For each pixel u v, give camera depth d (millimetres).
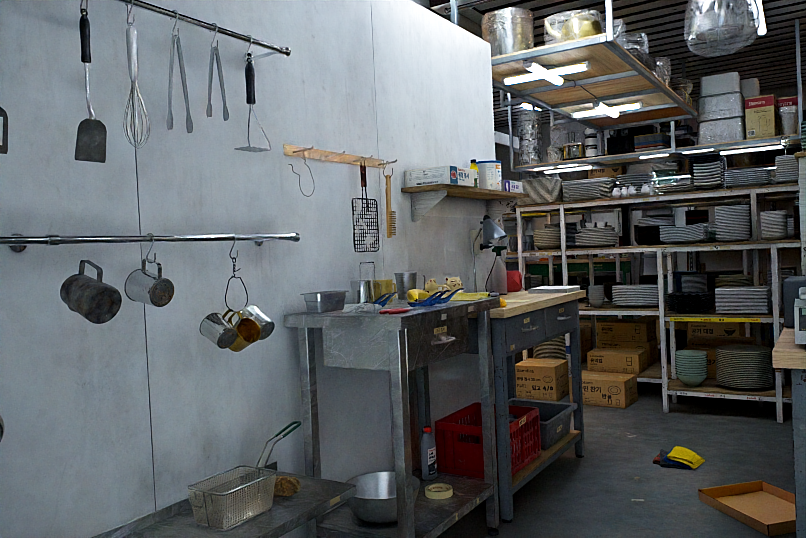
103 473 1679
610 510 2745
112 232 1719
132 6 1615
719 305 4063
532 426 3052
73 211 1633
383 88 2784
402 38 2919
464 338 2382
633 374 4602
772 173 5963
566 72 3866
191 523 1784
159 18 1859
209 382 1970
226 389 2024
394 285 2528
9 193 1507
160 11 1684
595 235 4802
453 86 3303
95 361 1670
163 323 1842
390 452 2751
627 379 4448
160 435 1823
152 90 1833
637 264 8599
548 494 2954
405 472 2036
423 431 2856
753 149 5913
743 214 4064
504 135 8063
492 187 3279
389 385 2761
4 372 1487
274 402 2195
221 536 1691
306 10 2385
